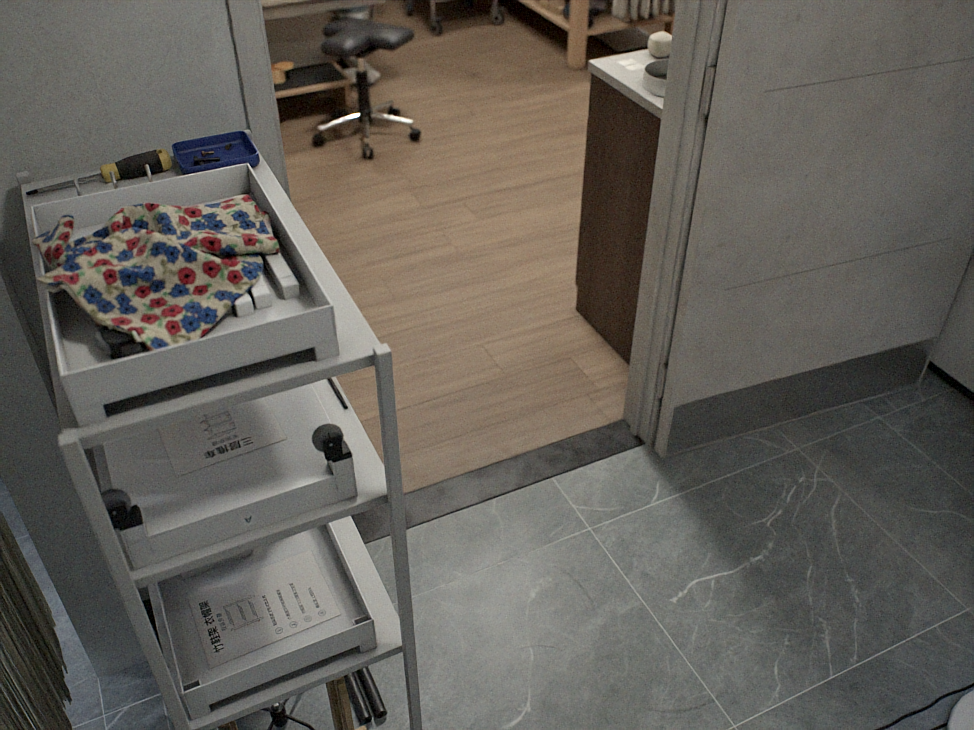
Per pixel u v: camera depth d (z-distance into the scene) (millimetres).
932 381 2798
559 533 2324
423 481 2465
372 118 4082
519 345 2934
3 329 1449
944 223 2356
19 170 1417
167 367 971
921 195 2260
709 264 2140
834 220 2202
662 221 2168
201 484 1162
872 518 2366
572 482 2463
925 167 2205
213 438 1226
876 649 2062
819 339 2459
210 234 1121
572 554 2272
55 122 1400
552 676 2007
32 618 1691
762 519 2362
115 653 1982
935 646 2068
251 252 1136
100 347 1011
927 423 2650
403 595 1332
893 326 2543
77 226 1234
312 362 1054
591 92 2616
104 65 1384
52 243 1085
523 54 4942
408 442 2583
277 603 1466
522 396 2739
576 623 2114
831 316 2418
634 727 1914
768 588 2192
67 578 1802
